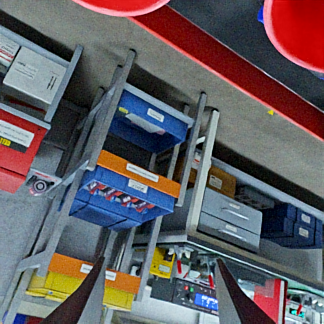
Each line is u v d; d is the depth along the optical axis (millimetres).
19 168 1375
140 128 1881
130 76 1803
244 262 1637
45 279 1308
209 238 1624
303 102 397
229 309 144
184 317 2244
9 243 1834
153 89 1860
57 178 1451
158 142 1950
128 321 2050
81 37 1617
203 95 1751
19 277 1769
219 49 346
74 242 2007
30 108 1668
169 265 1787
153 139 1936
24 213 1910
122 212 1667
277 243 2627
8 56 1536
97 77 1889
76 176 1460
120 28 1497
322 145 1962
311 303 1970
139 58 1650
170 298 1847
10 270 1804
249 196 2274
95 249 2059
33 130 1444
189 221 1603
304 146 2019
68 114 2200
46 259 1314
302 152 2089
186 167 1571
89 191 1613
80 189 1456
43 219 1953
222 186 2115
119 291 1435
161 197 1467
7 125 1395
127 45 1586
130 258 2158
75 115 2223
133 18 298
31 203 1942
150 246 1552
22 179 1366
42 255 1356
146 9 214
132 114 1714
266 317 130
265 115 1826
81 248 2019
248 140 2114
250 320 128
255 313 132
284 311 1732
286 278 1750
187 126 1710
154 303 2162
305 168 2270
